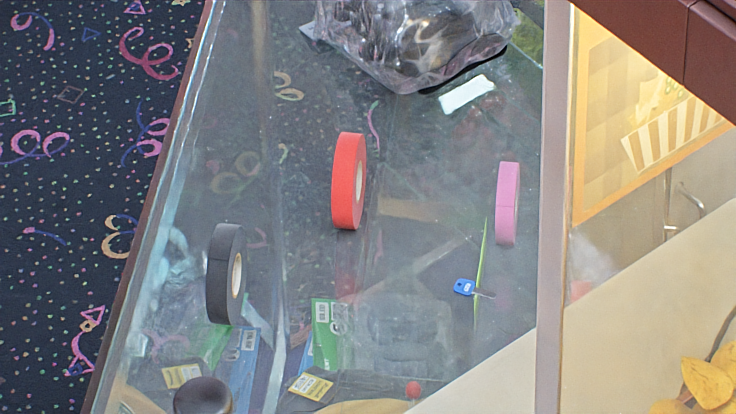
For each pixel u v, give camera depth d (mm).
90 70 4354
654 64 1547
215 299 2247
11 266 3911
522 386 2169
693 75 1512
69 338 3763
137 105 4261
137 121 4222
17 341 3762
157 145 4163
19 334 3775
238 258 2297
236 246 2274
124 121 4224
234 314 2290
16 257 3929
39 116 4245
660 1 1515
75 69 4358
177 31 4446
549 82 1680
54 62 4379
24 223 4001
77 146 4169
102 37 4439
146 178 4088
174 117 2582
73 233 3975
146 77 4330
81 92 4299
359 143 2378
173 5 4517
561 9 1630
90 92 4298
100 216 4009
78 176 4100
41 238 3967
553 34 1652
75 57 4389
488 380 2177
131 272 2374
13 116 4248
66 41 4432
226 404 1556
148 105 4260
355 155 2355
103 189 4068
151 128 4204
